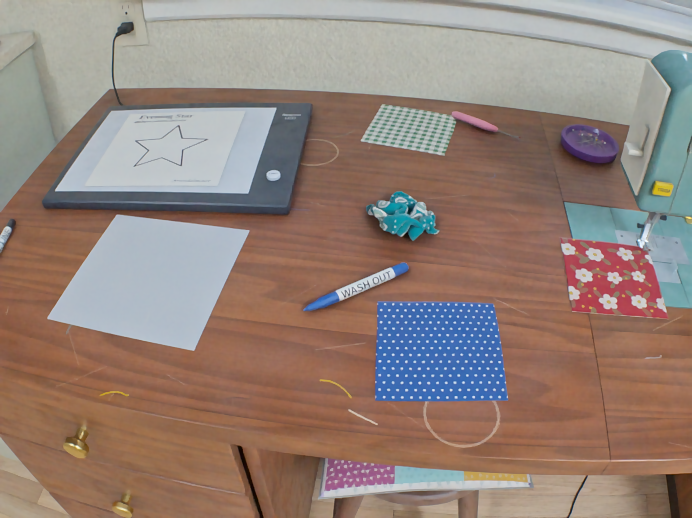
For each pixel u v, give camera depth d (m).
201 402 0.528
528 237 0.703
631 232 0.712
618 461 0.471
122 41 0.979
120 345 0.576
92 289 0.635
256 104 0.915
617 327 0.592
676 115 0.516
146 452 0.623
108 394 0.530
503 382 0.544
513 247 0.689
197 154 0.807
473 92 0.972
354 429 0.509
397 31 0.917
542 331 0.591
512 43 0.898
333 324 0.602
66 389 0.531
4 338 0.576
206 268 0.662
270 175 0.760
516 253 0.681
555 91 0.942
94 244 0.695
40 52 1.011
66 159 0.848
